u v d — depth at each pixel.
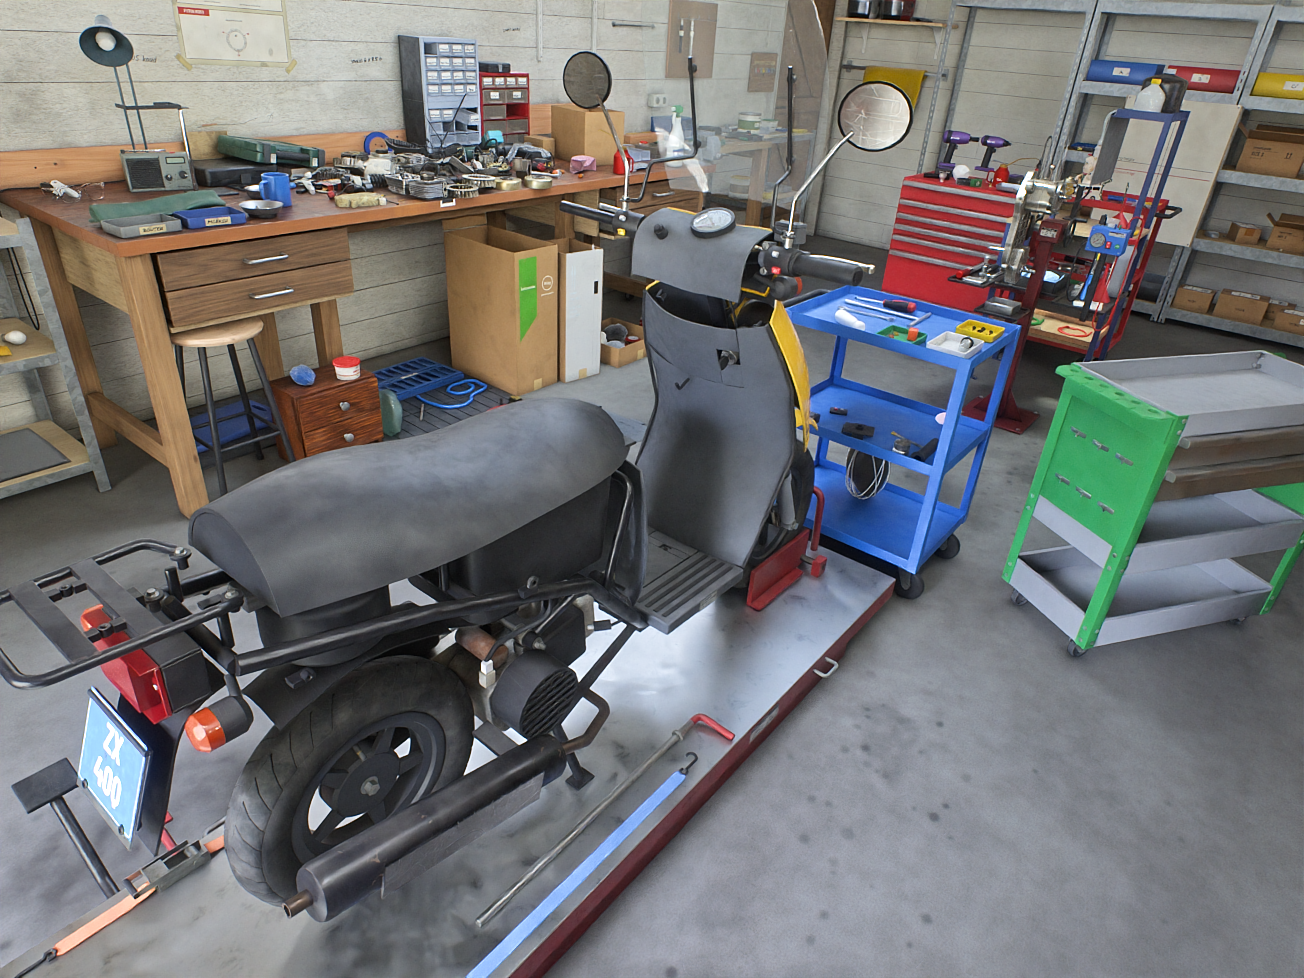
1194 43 5.077
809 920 1.605
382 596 1.117
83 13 2.665
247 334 2.578
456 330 3.822
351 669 1.139
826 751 1.987
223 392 3.470
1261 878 1.753
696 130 1.572
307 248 2.636
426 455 1.159
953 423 2.199
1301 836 1.856
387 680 1.253
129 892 1.357
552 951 1.407
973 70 5.887
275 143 3.096
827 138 6.661
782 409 1.679
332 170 3.121
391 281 3.925
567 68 1.590
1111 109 5.459
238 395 3.531
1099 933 1.620
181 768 1.824
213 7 2.945
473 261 3.572
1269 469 2.103
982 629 2.441
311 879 1.056
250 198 2.779
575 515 1.350
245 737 1.912
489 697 1.434
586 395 3.766
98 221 2.324
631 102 4.770
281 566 0.954
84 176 2.804
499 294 3.538
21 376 2.881
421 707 1.320
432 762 1.419
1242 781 1.987
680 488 1.840
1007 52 5.716
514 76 3.872
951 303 4.669
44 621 0.856
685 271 1.549
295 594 0.960
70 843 1.649
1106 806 1.895
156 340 2.403
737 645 2.046
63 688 2.008
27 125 2.653
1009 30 5.663
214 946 1.321
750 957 1.534
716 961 1.523
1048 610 2.386
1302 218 4.991
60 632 0.844
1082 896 1.689
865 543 2.513
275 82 3.200
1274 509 2.415
